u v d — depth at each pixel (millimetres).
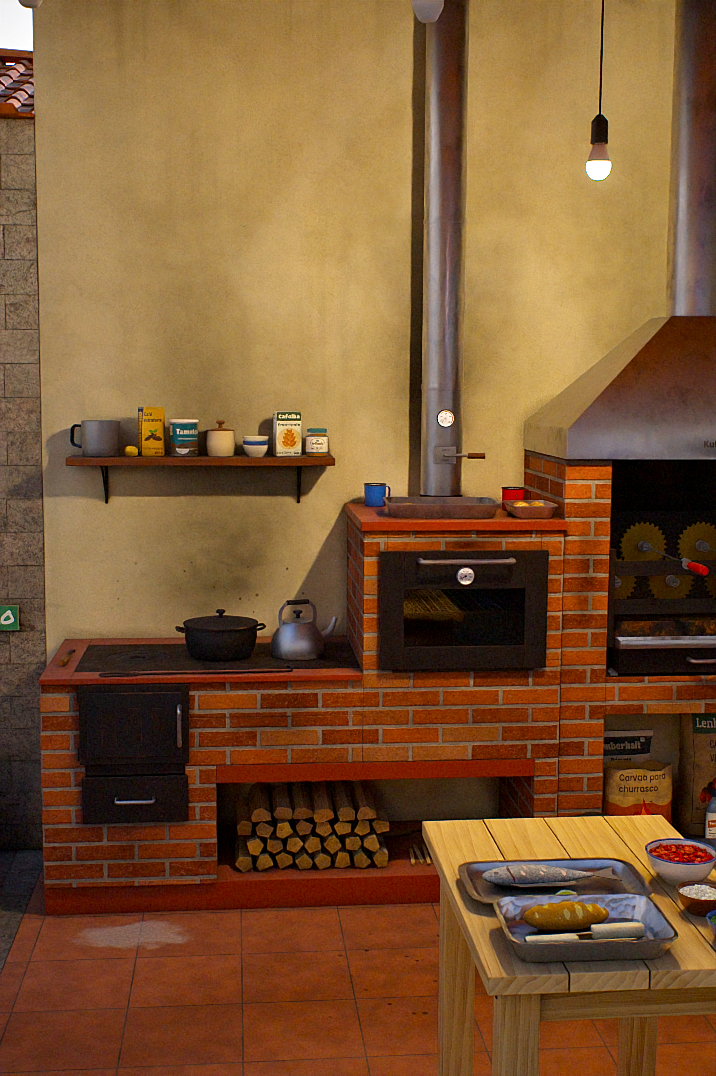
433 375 4603
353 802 4530
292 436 4671
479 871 2626
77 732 4185
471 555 4218
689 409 4287
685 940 2330
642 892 2491
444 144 4501
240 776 4254
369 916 4277
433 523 4203
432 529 4205
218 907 4319
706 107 4393
